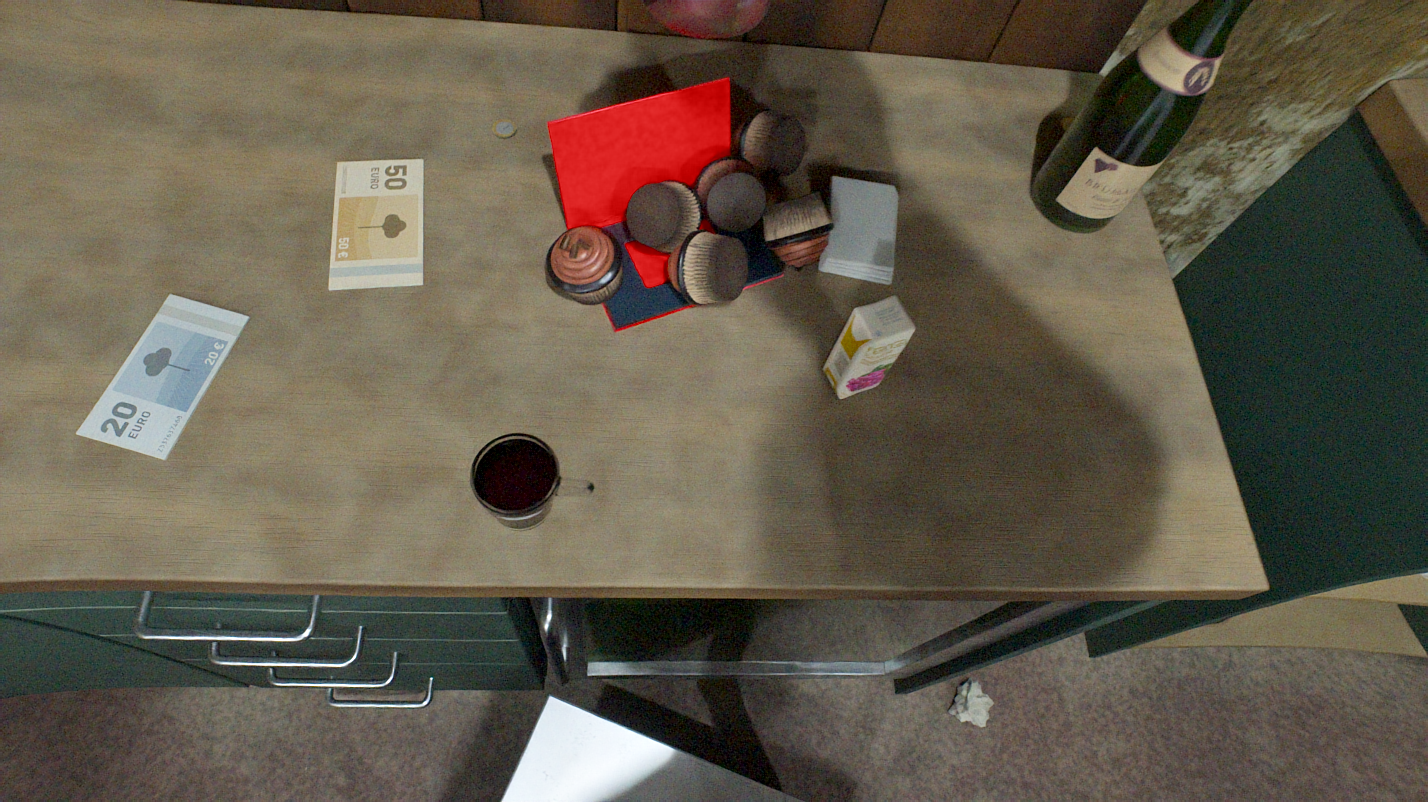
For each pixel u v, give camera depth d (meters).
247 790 1.311
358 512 0.622
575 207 0.745
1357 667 1.618
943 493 0.684
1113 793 1.457
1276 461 1.134
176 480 0.617
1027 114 0.902
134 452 0.623
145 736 1.331
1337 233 1.052
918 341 0.750
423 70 0.832
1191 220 1.232
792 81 0.884
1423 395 0.944
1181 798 1.467
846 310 0.757
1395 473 0.969
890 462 0.691
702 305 0.742
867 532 0.660
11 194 0.713
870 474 0.684
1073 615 0.934
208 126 0.771
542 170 0.791
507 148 0.798
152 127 0.763
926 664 1.261
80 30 0.805
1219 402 1.250
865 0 0.864
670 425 0.684
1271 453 1.143
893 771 1.436
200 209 0.728
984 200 0.837
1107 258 0.821
